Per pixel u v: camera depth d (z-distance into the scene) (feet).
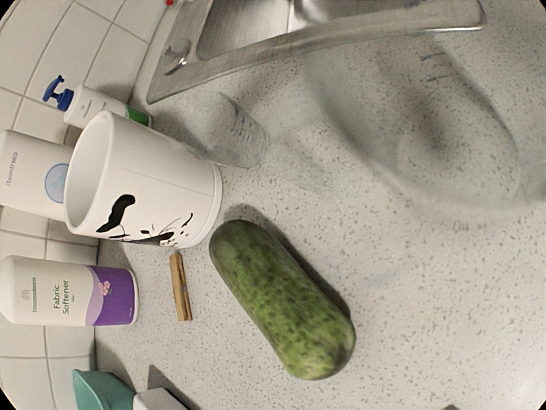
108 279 0.992
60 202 0.796
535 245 0.444
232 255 0.661
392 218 0.647
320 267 0.719
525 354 0.397
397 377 0.553
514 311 0.443
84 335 1.236
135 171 0.656
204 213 0.878
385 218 0.656
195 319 0.905
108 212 0.627
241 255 0.654
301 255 0.753
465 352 0.484
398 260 0.621
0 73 0.784
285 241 0.786
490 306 0.480
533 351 0.386
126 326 1.126
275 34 1.807
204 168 0.887
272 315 0.575
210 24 1.316
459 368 0.481
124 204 0.650
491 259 0.502
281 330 0.555
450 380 0.483
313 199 0.766
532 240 0.451
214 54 1.358
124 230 0.703
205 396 0.825
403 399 0.529
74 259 1.243
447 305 0.537
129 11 1.393
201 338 0.877
